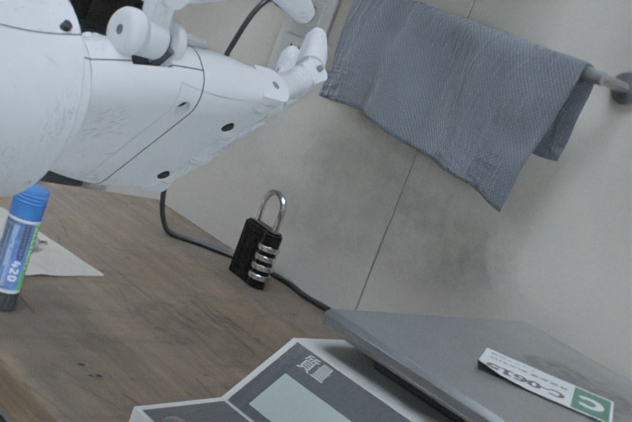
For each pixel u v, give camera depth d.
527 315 0.971
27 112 0.357
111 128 0.417
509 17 1.021
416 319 0.740
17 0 0.370
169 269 1.066
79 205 1.172
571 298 0.942
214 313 0.985
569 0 0.978
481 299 1.006
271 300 1.090
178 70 0.416
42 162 0.374
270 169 1.214
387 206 1.095
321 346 0.703
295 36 1.199
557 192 0.965
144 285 0.990
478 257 1.014
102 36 0.408
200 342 0.899
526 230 0.982
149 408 0.634
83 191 1.236
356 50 1.063
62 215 1.111
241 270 1.122
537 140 0.919
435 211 1.054
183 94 0.419
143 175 0.466
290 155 1.196
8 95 0.349
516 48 0.941
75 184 4.455
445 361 0.667
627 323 0.903
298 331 1.023
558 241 0.958
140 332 0.871
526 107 0.927
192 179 1.302
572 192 0.954
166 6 0.405
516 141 0.935
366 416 0.638
